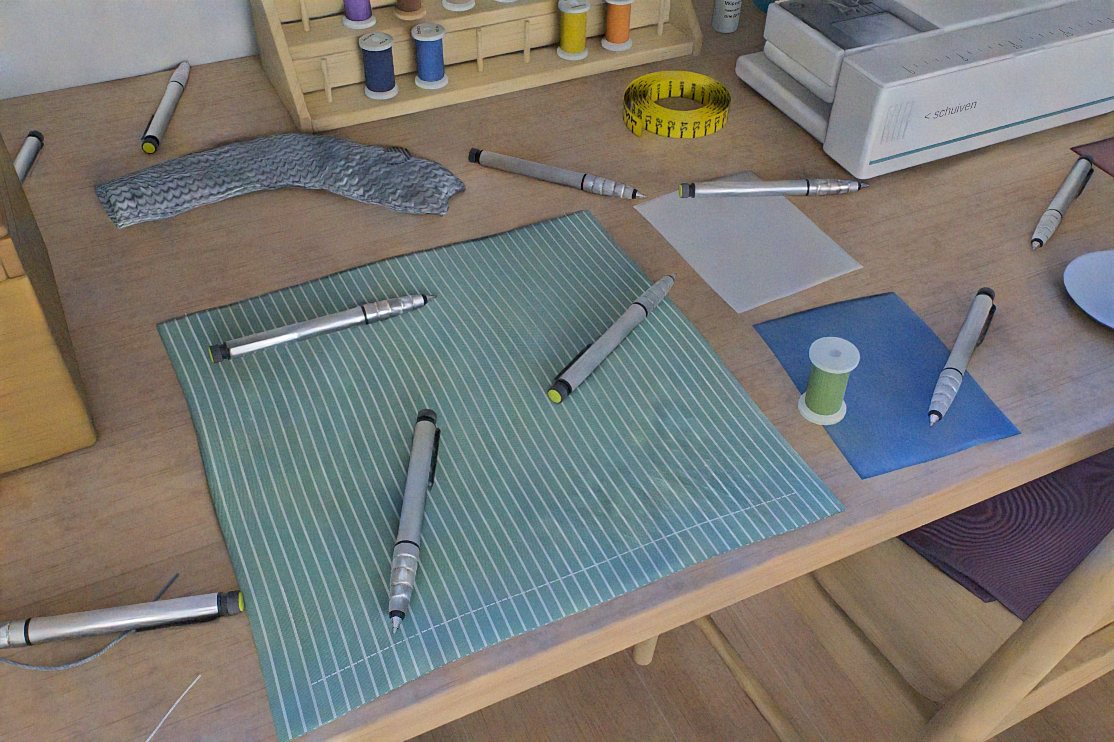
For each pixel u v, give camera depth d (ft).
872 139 2.428
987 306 2.138
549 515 1.752
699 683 4.258
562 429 1.900
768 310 2.172
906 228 2.399
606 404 1.950
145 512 1.751
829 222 2.412
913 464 1.856
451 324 2.112
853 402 1.972
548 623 1.602
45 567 1.666
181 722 1.475
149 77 2.865
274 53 2.662
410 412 1.926
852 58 2.417
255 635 1.573
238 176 2.404
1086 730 4.142
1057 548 2.870
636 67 2.962
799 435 1.908
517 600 1.626
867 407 1.963
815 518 1.758
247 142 2.496
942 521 2.940
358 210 2.415
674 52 2.981
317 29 2.706
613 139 2.669
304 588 1.636
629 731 4.099
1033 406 1.975
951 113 2.485
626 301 2.176
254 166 2.433
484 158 2.536
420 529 1.695
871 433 1.913
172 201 2.323
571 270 2.251
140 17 2.790
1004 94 2.527
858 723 4.143
